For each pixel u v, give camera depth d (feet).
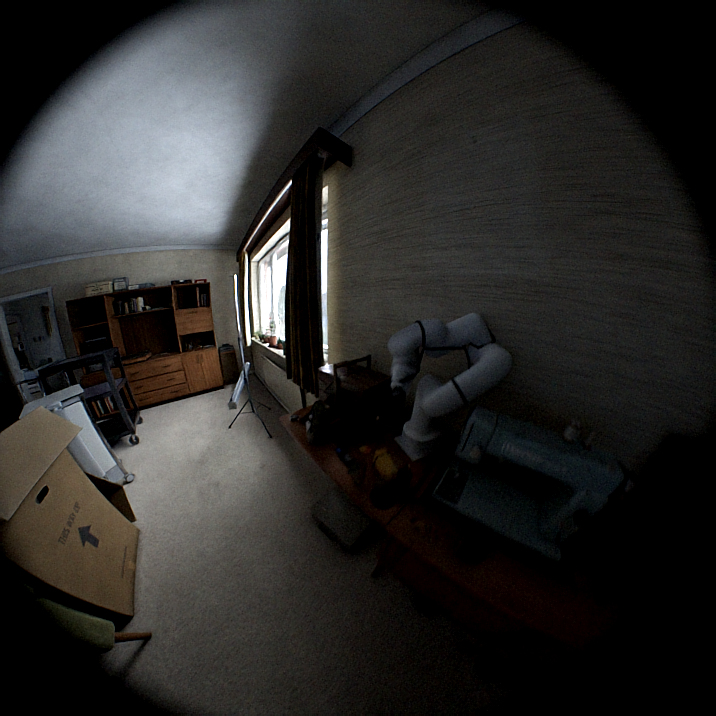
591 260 0.593
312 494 3.441
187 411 6.051
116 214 2.196
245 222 5.642
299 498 3.307
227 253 7.853
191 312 6.568
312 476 3.954
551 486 0.933
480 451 0.944
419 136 1.233
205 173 2.479
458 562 0.669
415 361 1.515
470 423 1.046
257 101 1.146
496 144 0.755
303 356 3.480
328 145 1.747
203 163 2.150
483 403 1.650
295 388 5.193
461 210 1.327
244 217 5.230
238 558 1.830
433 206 1.531
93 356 2.419
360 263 2.612
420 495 1.268
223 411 6.438
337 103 1.393
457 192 1.274
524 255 1.036
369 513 1.165
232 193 3.620
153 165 1.547
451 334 1.377
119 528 1.117
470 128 0.823
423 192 1.544
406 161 1.510
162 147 1.275
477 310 1.541
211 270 7.555
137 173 1.489
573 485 0.482
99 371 3.814
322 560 2.048
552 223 0.744
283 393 6.250
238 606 1.102
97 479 1.207
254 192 3.846
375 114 1.432
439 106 0.867
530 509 0.787
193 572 1.340
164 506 2.250
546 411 1.111
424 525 0.916
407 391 1.436
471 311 1.593
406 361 1.488
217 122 1.305
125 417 3.312
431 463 1.620
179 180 2.339
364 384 2.162
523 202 0.858
